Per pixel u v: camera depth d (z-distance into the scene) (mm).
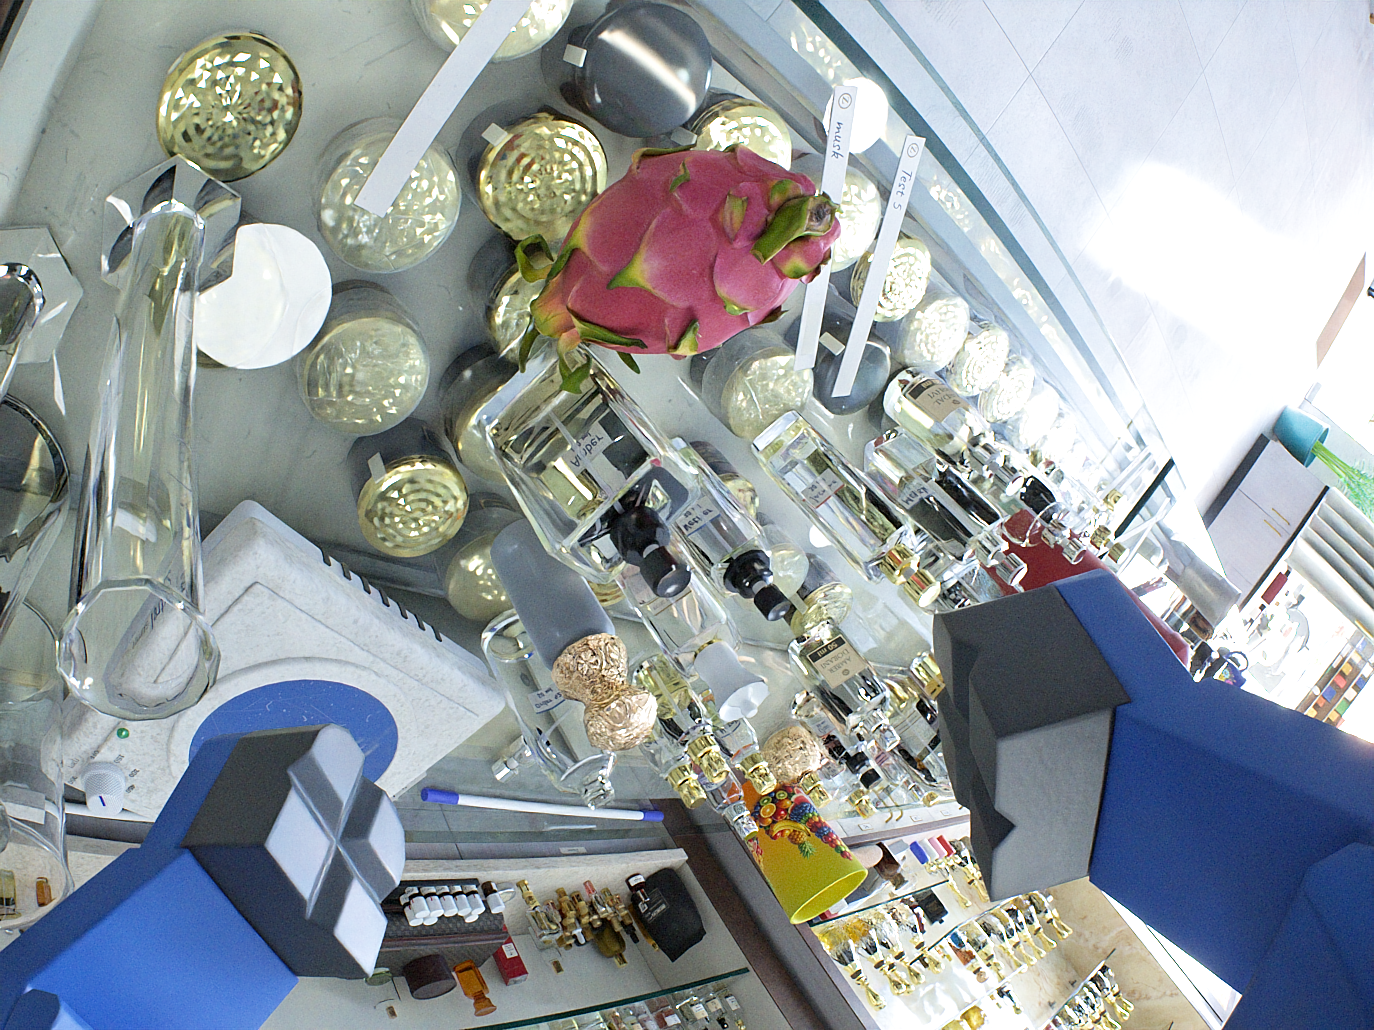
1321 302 3262
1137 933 2741
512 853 1474
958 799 63
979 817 54
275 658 311
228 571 279
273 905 55
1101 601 54
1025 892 53
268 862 52
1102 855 50
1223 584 1051
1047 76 1483
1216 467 3630
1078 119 1609
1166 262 2178
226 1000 53
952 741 61
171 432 132
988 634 55
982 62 1387
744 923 1655
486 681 404
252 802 56
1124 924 2780
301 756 61
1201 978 2736
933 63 1342
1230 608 1082
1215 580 1060
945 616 58
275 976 58
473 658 417
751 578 354
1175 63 1634
